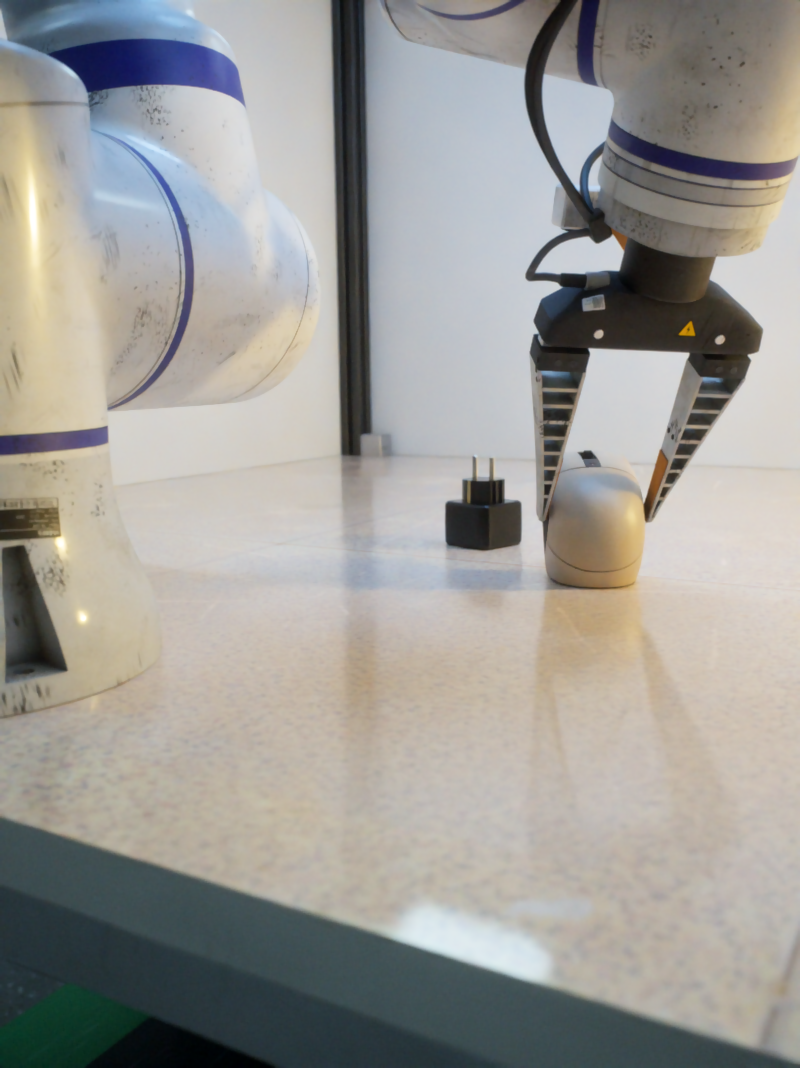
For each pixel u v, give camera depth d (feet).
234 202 2.003
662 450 2.217
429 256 5.448
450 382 5.496
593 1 1.596
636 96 1.674
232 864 0.992
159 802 1.137
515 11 1.578
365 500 3.750
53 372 1.498
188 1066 2.681
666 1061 0.752
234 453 4.953
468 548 2.722
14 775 1.219
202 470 4.760
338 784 1.181
